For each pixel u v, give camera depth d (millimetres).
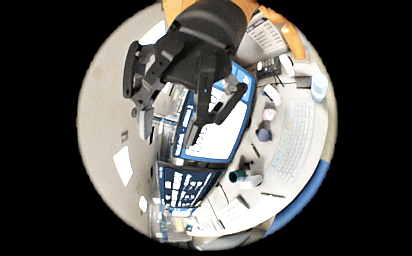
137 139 1791
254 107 423
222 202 345
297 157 118
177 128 242
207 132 272
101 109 317
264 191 179
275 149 235
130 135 1337
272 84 302
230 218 187
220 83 254
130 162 1253
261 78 375
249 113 316
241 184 225
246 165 345
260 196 178
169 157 7065
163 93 3577
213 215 313
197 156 279
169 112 6321
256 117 395
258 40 208
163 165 238
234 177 351
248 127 436
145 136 60
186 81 51
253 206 165
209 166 707
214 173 323
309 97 97
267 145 283
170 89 4823
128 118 1160
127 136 1183
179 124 242
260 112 373
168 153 6953
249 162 340
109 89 386
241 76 273
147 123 60
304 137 112
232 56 50
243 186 211
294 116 172
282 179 135
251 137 394
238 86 65
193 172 284
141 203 1030
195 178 295
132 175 1207
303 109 128
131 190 845
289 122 193
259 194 190
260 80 393
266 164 248
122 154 917
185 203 328
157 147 5383
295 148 140
